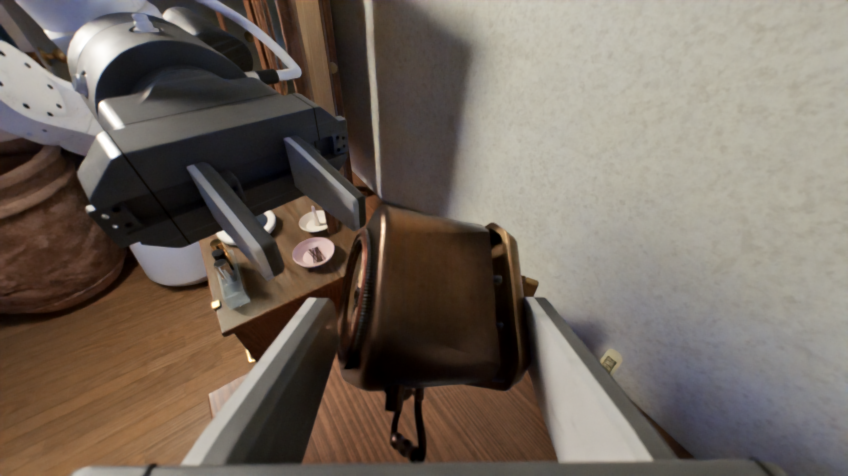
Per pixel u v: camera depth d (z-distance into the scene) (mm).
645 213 306
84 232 1218
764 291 253
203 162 133
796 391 260
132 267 1519
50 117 225
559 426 75
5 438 969
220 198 121
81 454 950
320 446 344
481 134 452
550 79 335
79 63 165
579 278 403
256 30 246
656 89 262
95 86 151
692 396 337
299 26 393
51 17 184
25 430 988
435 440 356
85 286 1280
